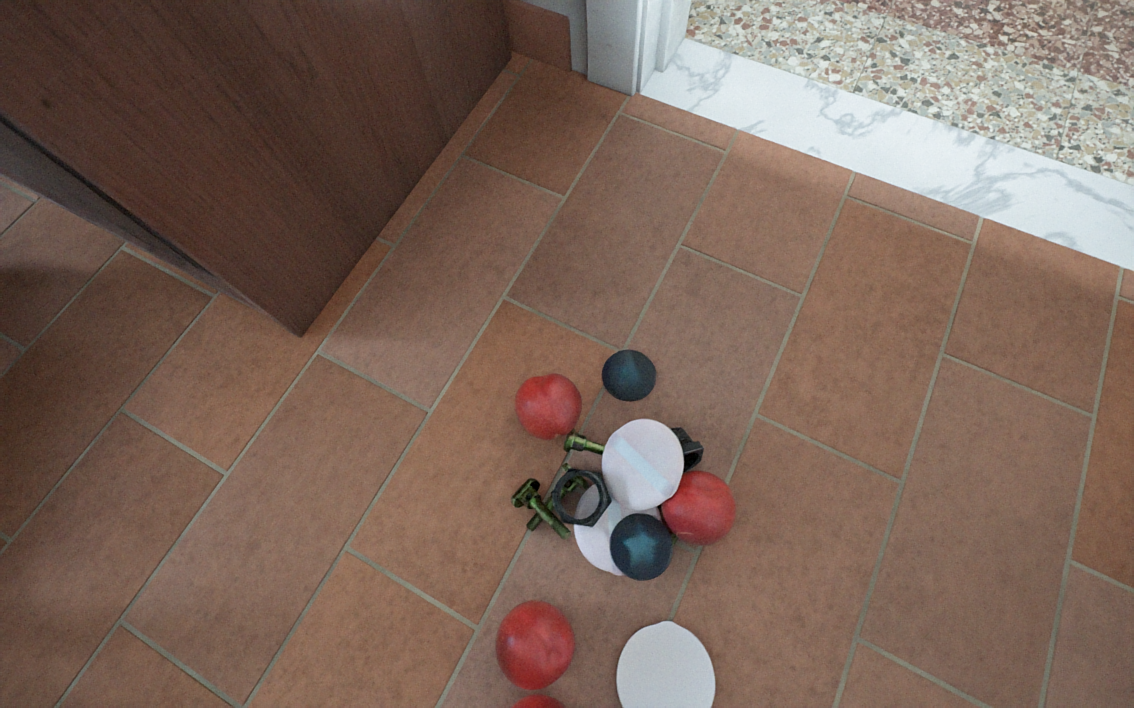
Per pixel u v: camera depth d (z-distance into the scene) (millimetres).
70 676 505
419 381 601
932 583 509
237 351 622
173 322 639
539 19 711
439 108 676
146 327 638
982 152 689
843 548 523
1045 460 546
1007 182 671
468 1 640
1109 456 546
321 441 580
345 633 510
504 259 655
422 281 648
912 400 574
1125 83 723
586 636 502
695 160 700
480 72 723
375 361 612
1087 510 528
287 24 447
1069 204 656
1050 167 677
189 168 424
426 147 686
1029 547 517
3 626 523
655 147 710
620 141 716
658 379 592
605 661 494
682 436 525
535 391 528
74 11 322
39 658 511
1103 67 734
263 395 601
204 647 510
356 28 511
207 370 615
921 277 627
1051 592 503
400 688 492
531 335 617
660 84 750
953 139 698
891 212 663
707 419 574
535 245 663
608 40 681
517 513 545
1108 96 715
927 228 651
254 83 443
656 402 583
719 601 509
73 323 643
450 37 638
